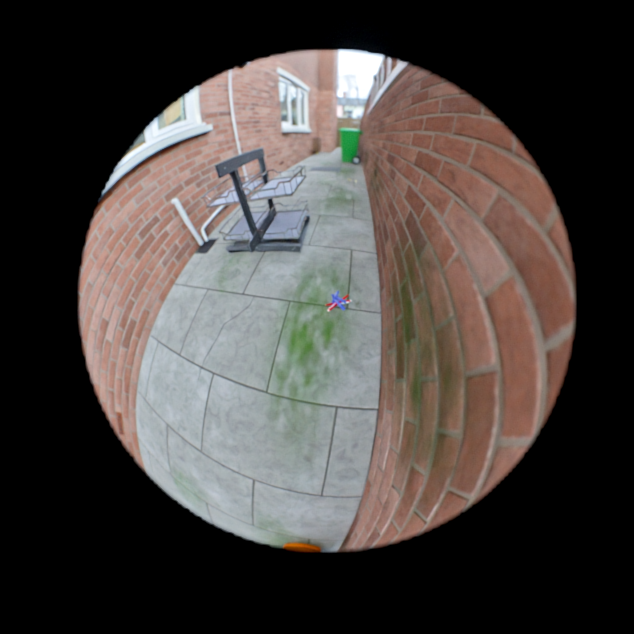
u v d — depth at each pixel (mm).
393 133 506
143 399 356
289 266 880
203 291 785
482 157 91
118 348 289
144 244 475
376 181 1055
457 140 128
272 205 1011
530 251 65
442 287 278
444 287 272
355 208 1293
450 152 171
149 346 554
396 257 587
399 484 175
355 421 483
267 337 658
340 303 727
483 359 140
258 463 361
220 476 273
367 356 622
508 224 95
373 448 412
